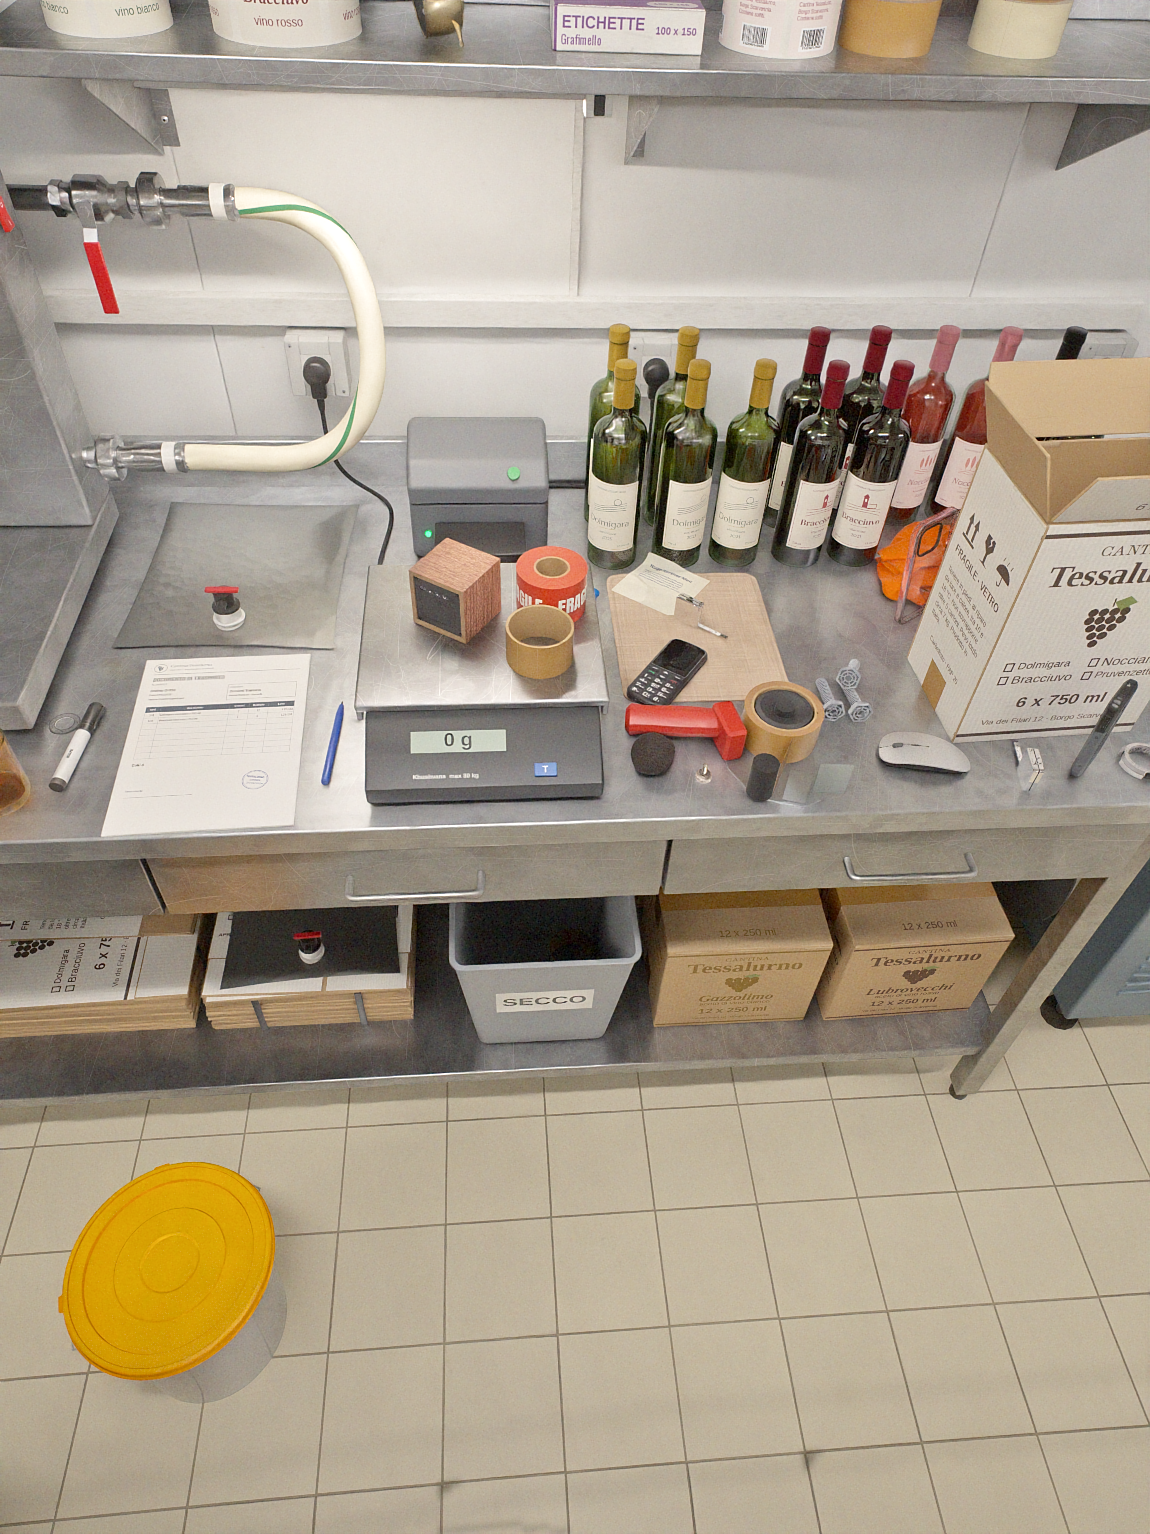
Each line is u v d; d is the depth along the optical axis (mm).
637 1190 1787
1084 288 1544
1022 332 1435
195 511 1569
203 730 1258
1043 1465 1539
